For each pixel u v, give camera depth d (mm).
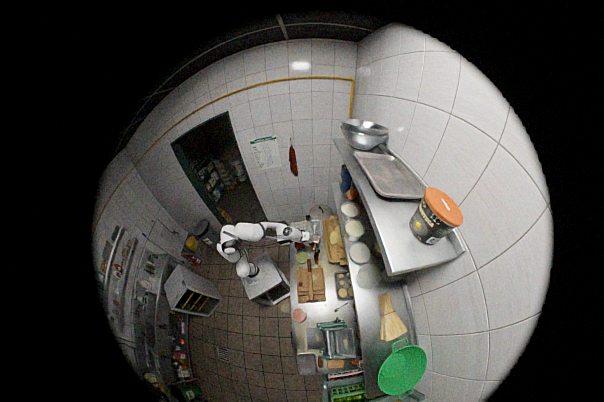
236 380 1034
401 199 407
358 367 752
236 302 1771
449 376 165
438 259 287
